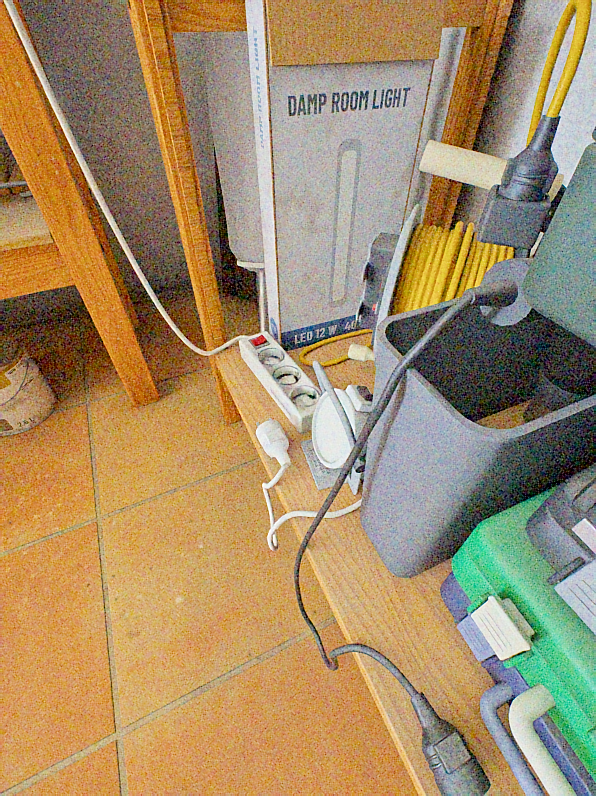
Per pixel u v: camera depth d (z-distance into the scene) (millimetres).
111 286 664
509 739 288
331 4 372
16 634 551
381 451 312
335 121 447
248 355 609
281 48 377
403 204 559
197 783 444
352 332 692
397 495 311
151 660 528
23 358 768
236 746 466
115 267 950
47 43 771
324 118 441
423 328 283
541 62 515
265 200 507
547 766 209
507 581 239
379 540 392
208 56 656
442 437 222
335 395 385
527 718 224
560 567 227
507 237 320
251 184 683
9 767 453
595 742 192
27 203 665
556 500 218
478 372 356
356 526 439
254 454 774
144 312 1143
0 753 462
